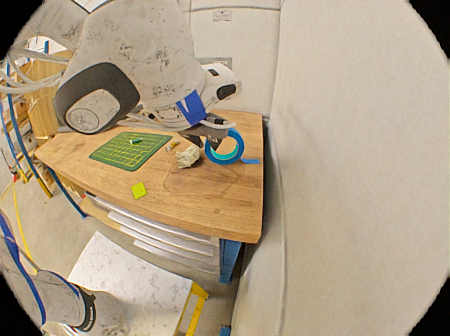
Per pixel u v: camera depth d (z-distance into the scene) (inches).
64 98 2.61
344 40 3.14
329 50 4.61
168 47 3.46
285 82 15.81
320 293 3.34
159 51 3.39
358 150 3.51
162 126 7.22
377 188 2.48
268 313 6.87
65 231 33.16
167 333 6.83
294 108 11.80
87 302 4.35
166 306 9.31
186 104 6.11
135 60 3.27
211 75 6.82
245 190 12.32
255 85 26.93
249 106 30.02
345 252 3.12
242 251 39.92
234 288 30.72
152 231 16.62
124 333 5.16
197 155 14.55
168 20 2.70
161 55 3.55
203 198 11.48
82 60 2.30
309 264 5.06
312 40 6.33
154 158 15.68
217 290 30.16
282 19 14.93
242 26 19.48
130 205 10.75
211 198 11.52
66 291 3.15
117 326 5.37
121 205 11.44
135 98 4.55
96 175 12.81
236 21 18.93
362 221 2.82
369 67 2.33
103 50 2.43
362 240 2.57
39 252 18.39
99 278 9.54
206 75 6.77
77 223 38.24
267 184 22.62
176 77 4.79
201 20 19.47
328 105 5.65
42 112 19.31
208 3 16.60
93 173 13.03
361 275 2.01
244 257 34.84
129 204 10.69
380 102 2.27
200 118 7.54
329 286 3.09
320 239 4.93
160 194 11.54
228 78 6.87
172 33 3.15
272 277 9.32
